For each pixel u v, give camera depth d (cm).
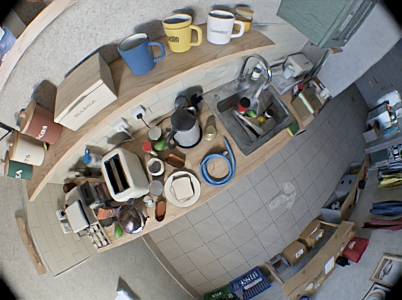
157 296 74.0
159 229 150.2
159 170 74.7
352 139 178.3
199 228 151.2
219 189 74.4
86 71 22.8
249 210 155.7
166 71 31.6
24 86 13.0
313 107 68.9
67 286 20.8
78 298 20.1
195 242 146.9
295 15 32.8
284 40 66.1
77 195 48.5
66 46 17.5
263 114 103.3
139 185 60.8
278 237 145.6
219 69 71.7
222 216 154.6
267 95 94.2
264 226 150.3
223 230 150.4
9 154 12.3
